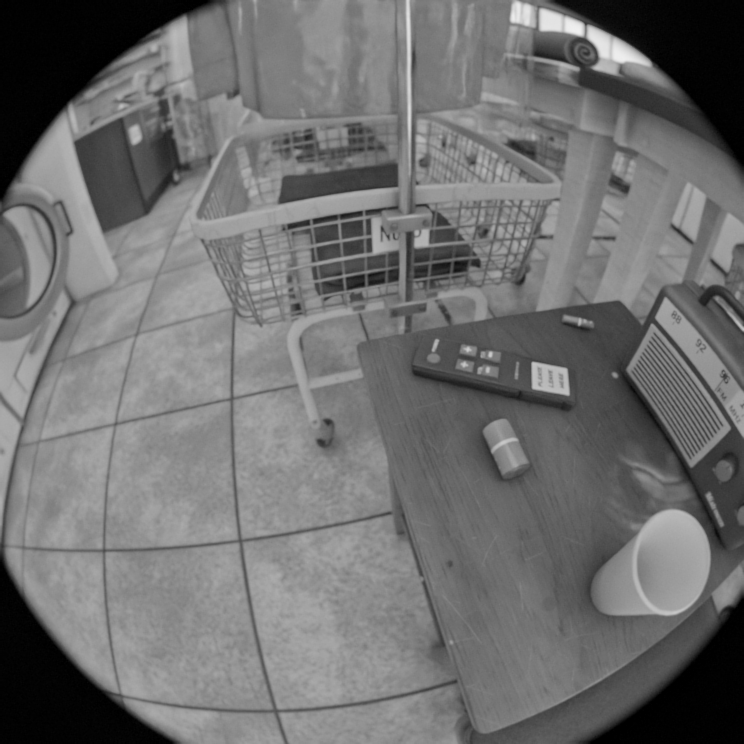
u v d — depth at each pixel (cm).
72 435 99.5
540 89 60.5
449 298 135.8
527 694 19.2
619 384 38.2
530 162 55.4
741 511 19.8
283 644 65.2
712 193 34.4
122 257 177.8
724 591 57.6
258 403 107.7
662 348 30.4
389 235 49.9
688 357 27.2
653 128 40.0
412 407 37.2
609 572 21.6
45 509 80.2
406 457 33.7
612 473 31.2
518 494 30.8
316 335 125.0
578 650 21.0
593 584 24.1
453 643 22.9
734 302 22.0
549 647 21.7
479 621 24.0
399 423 36.1
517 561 27.0
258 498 88.8
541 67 44.8
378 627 68.5
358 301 63.0
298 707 54.9
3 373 90.6
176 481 91.0
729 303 22.7
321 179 85.4
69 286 145.7
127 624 62.7
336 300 136.4
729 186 30.2
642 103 31.7
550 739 22.2
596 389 37.8
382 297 63.6
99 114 245.0
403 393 38.3
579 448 33.3
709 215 82.2
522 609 24.2
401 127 35.4
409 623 68.9
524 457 30.5
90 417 104.6
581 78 40.3
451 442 34.6
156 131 216.1
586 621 22.6
